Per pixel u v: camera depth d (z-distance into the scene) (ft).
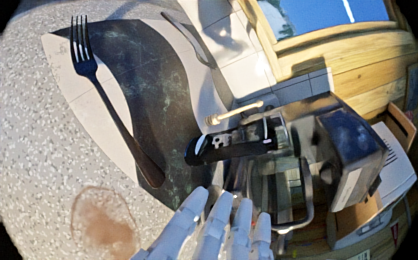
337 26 0.835
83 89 0.274
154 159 0.449
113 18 0.379
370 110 1.015
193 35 1.089
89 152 0.265
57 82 0.198
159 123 0.516
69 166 0.205
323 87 1.182
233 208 0.839
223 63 1.408
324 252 1.521
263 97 1.509
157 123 0.507
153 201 0.389
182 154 0.581
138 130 0.425
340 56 0.893
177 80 0.697
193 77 0.860
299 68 1.185
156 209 0.387
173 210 0.441
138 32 0.507
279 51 1.356
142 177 0.386
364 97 0.988
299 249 2.060
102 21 0.329
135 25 0.494
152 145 0.459
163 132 0.522
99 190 0.257
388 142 0.624
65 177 0.187
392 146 0.541
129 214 0.301
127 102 0.409
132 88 0.438
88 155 0.260
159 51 0.620
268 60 1.180
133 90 0.441
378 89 0.792
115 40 0.390
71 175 0.203
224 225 0.244
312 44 1.100
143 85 0.488
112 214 0.260
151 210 0.370
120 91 0.392
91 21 0.284
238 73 1.432
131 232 0.279
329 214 1.835
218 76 1.316
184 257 0.382
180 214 0.215
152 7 0.643
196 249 0.166
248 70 1.379
